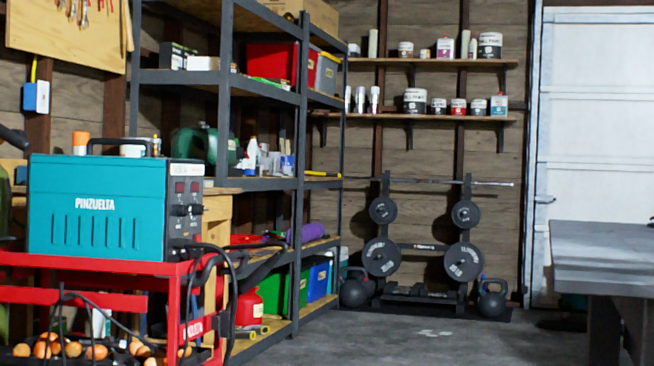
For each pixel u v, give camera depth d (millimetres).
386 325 5601
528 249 6433
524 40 6605
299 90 5038
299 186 5134
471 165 6703
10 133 1865
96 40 3642
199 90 4728
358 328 5460
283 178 4742
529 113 6601
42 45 3256
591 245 801
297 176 5045
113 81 3933
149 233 2392
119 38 3836
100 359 2515
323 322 5626
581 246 785
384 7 6754
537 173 6456
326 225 6966
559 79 6444
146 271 2336
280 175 5222
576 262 636
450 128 6737
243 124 5719
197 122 5017
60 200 2452
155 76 3932
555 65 6450
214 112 5118
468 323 5788
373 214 6389
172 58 4045
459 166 6635
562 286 537
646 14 6304
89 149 2558
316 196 6983
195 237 2566
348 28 6911
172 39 4520
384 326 5563
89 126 3835
